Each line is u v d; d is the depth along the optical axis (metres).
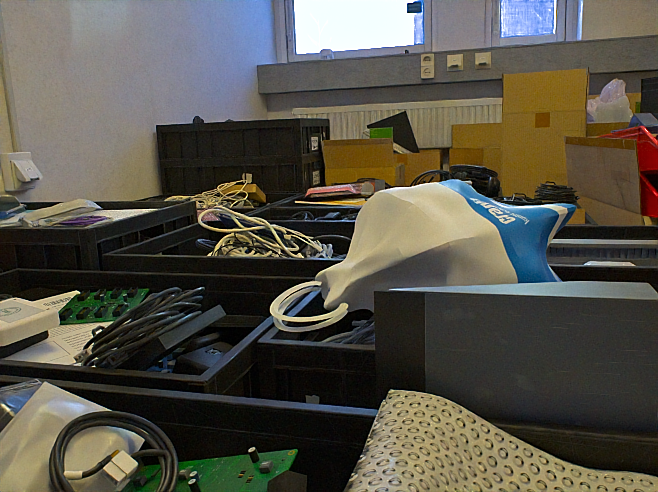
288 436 0.505
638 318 0.432
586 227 1.282
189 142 2.286
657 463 0.430
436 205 0.731
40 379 0.581
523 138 2.101
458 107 3.104
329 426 0.492
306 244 1.158
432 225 0.693
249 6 3.230
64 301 0.952
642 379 0.440
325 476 0.503
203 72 2.741
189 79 2.618
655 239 1.249
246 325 0.805
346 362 0.635
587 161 1.670
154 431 0.476
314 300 0.828
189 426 0.531
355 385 0.647
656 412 0.442
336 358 0.637
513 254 0.717
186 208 1.371
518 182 2.138
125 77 2.170
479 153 2.737
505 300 0.456
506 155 2.136
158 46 2.377
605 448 0.438
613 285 0.466
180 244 1.301
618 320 0.436
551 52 2.913
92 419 0.464
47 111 1.798
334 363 0.639
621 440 0.434
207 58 2.776
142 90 2.275
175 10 2.497
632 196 1.402
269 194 2.212
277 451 0.463
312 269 0.953
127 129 2.187
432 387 0.487
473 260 0.698
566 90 2.012
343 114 3.278
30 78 1.731
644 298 0.429
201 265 1.008
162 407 0.536
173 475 0.452
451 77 3.064
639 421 0.447
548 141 2.069
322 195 2.051
